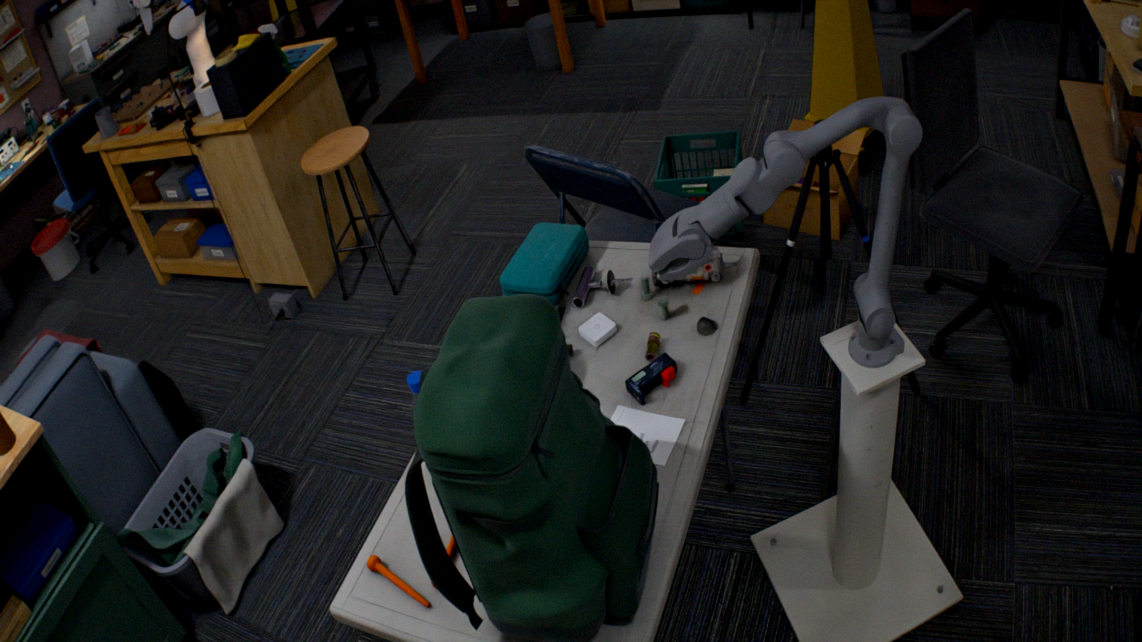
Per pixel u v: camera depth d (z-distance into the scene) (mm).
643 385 1571
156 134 3293
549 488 1072
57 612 1787
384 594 1377
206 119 3187
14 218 4806
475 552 1132
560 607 1132
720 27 4708
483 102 4677
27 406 2077
